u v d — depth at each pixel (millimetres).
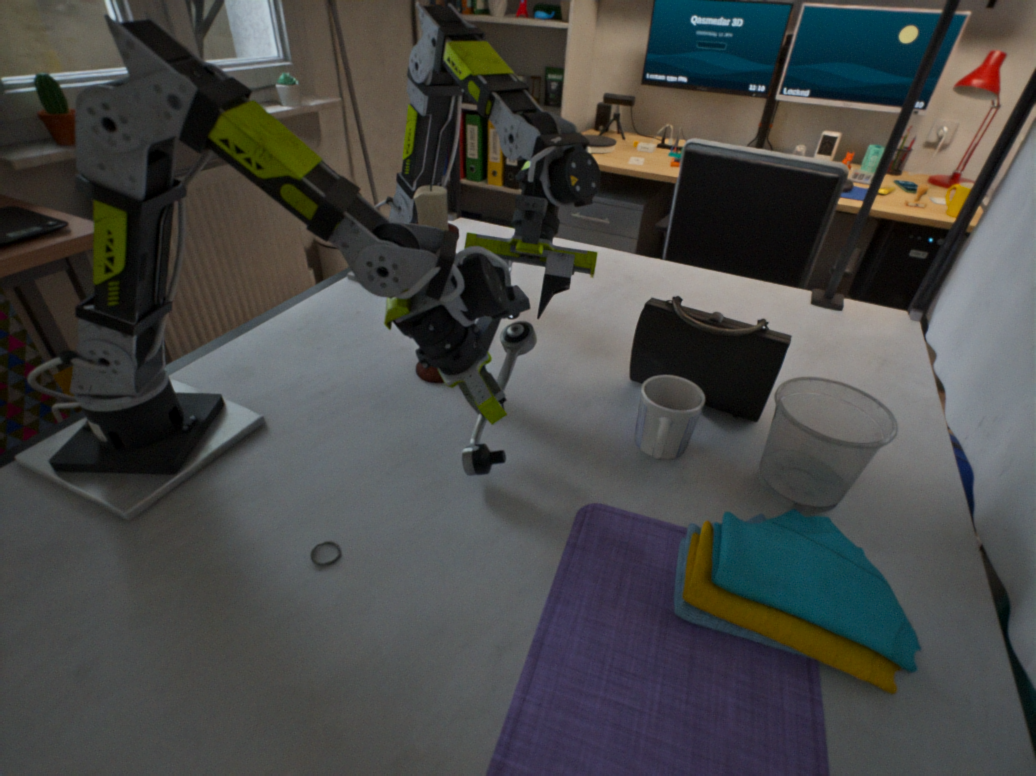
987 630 555
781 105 2413
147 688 474
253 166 480
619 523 640
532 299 1095
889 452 769
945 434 807
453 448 734
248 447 718
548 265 753
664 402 765
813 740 462
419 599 553
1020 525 591
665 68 2399
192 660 494
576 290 1137
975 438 758
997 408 726
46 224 1224
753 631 524
